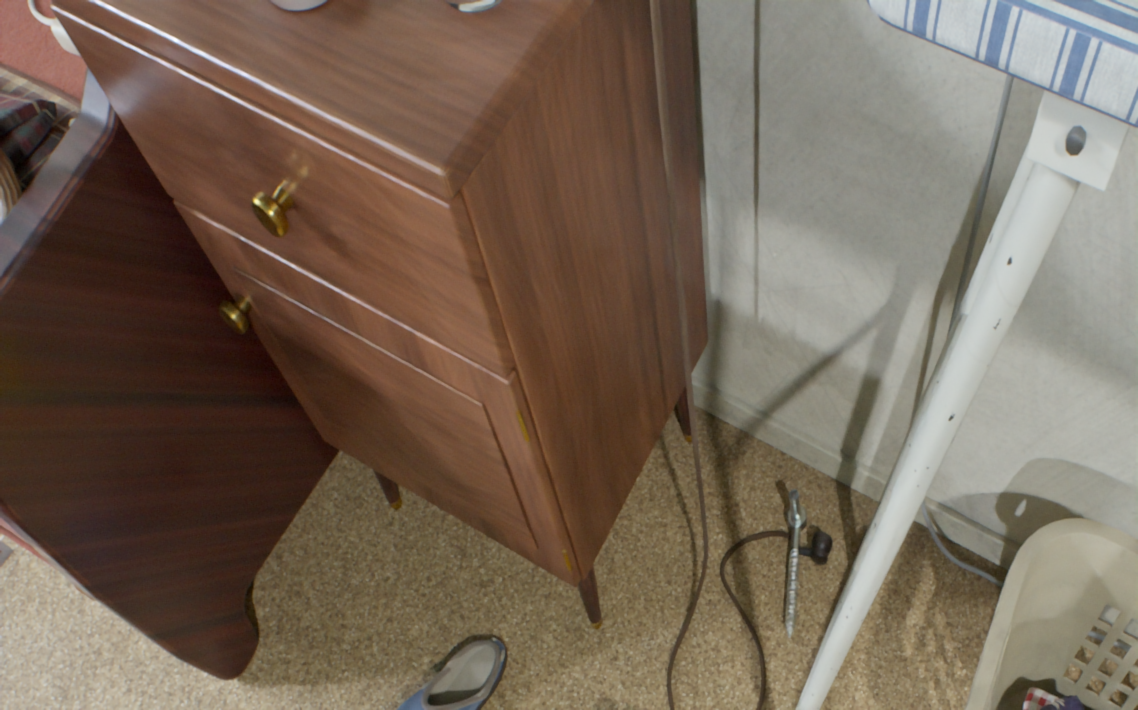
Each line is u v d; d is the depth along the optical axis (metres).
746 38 0.815
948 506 1.175
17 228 0.729
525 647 1.145
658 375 1.018
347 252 0.697
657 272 0.920
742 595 1.175
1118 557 0.927
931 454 0.482
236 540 1.039
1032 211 0.345
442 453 0.900
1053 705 1.027
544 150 0.657
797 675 1.135
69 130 0.755
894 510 0.540
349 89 0.582
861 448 1.179
